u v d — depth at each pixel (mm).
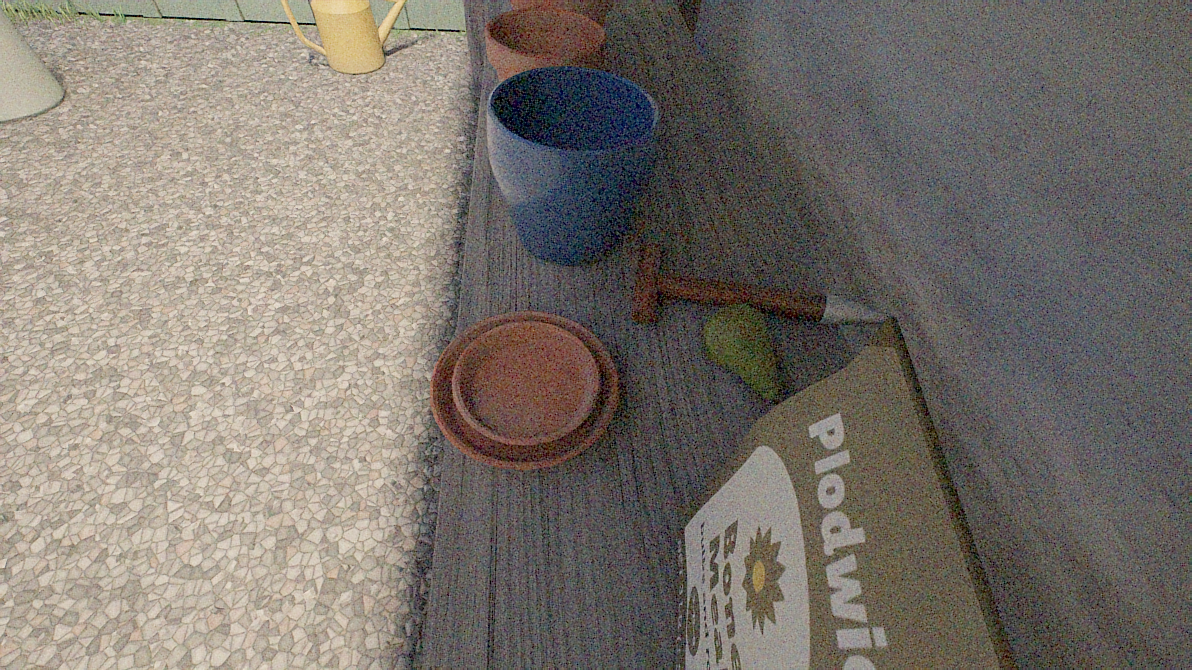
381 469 589
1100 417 411
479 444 395
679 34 958
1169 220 364
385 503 565
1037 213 455
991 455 511
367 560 527
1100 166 408
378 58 1181
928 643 134
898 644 140
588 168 415
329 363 674
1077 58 418
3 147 905
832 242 770
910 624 139
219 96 1065
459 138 1038
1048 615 454
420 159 981
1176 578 362
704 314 510
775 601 181
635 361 466
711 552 262
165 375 644
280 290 746
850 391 189
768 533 198
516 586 340
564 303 505
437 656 312
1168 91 360
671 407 438
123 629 473
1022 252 468
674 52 905
